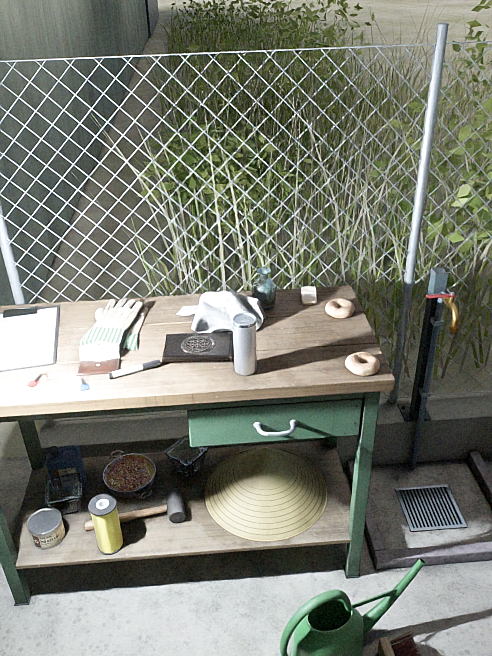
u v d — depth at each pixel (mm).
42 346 1698
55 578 2022
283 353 1648
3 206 3128
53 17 4497
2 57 3261
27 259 3484
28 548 1902
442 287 1996
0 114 3171
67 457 2038
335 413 1620
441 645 1798
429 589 1952
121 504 2041
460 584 1964
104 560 1865
